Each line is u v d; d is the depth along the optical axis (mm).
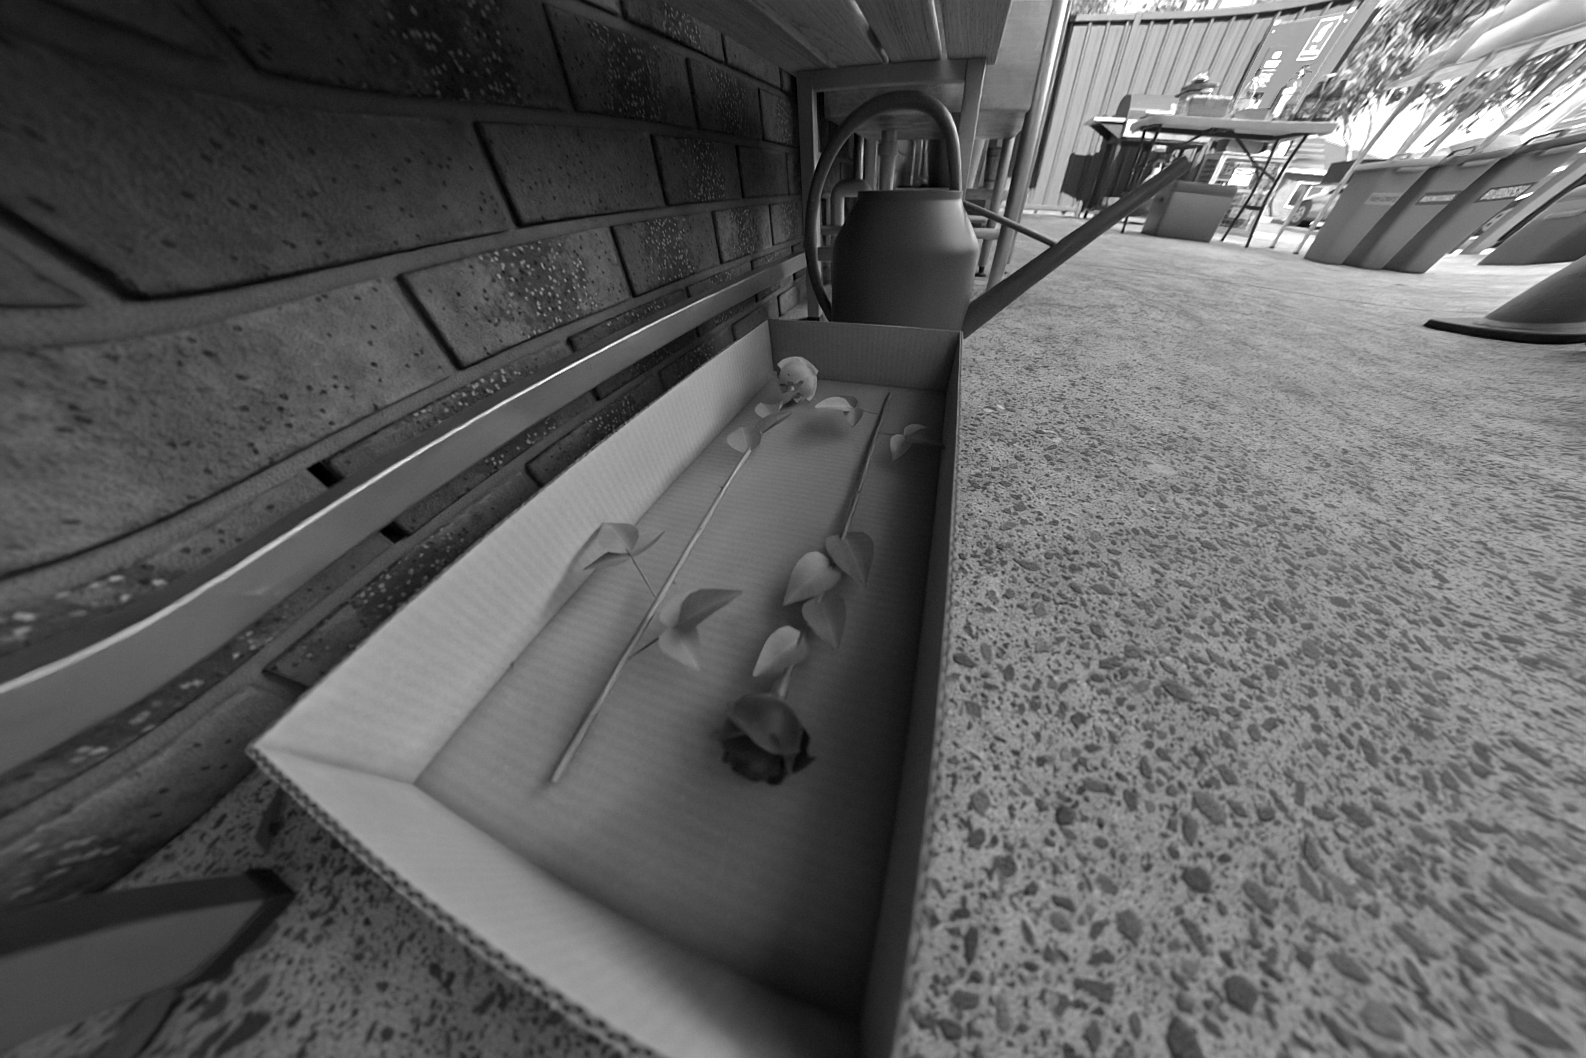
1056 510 343
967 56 449
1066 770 192
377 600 247
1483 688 197
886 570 293
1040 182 4102
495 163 258
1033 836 172
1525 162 1582
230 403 164
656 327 344
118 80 127
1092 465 394
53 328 126
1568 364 634
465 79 222
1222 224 3553
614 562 272
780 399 447
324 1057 118
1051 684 227
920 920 95
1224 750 191
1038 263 491
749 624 262
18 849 136
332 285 195
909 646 246
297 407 190
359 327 210
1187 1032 117
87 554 137
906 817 146
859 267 522
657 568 303
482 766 197
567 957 101
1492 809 156
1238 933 136
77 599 135
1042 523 331
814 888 160
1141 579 282
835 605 241
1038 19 489
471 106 234
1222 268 1530
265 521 186
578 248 344
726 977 131
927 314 539
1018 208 680
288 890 151
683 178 453
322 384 199
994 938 146
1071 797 183
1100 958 137
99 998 113
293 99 162
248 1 145
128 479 140
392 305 223
